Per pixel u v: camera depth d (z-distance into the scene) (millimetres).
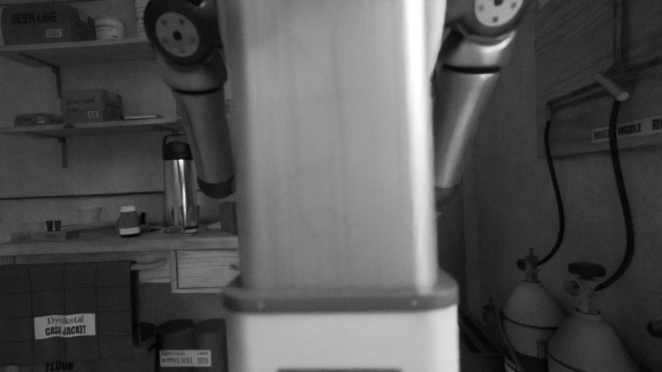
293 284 334
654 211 670
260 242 335
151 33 532
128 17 1668
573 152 859
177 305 1692
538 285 898
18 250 1153
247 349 324
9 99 1729
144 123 1454
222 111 666
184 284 1142
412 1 318
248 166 335
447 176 668
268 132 331
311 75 326
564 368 689
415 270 324
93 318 1064
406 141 320
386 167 323
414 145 321
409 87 319
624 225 740
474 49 518
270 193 333
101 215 1710
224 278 1131
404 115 320
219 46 540
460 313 1560
